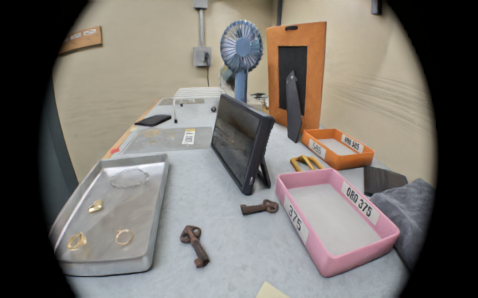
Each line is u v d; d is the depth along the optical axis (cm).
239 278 16.9
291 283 16.4
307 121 48.1
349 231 20.9
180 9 81.8
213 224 22.6
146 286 15.7
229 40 39.6
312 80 42.6
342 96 49.5
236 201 26.3
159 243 19.9
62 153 93.7
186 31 86.4
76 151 96.1
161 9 80.0
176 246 19.7
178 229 21.7
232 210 24.7
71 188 103.1
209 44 91.1
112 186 27.5
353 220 22.4
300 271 17.4
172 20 83.0
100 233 19.8
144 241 19.5
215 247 19.8
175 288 15.8
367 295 14.8
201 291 15.7
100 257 17.2
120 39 80.8
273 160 37.2
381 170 32.4
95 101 88.9
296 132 44.6
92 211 22.4
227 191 28.3
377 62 36.9
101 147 99.0
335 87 52.0
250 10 88.4
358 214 23.3
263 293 15.6
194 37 88.3
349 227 21.4
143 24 80.8
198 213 24.1
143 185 28.4
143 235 20.2
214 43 91.4
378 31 35.1
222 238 20.8
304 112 48.4
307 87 44.5
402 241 16.6
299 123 43.6
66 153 94.3
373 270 16.9
